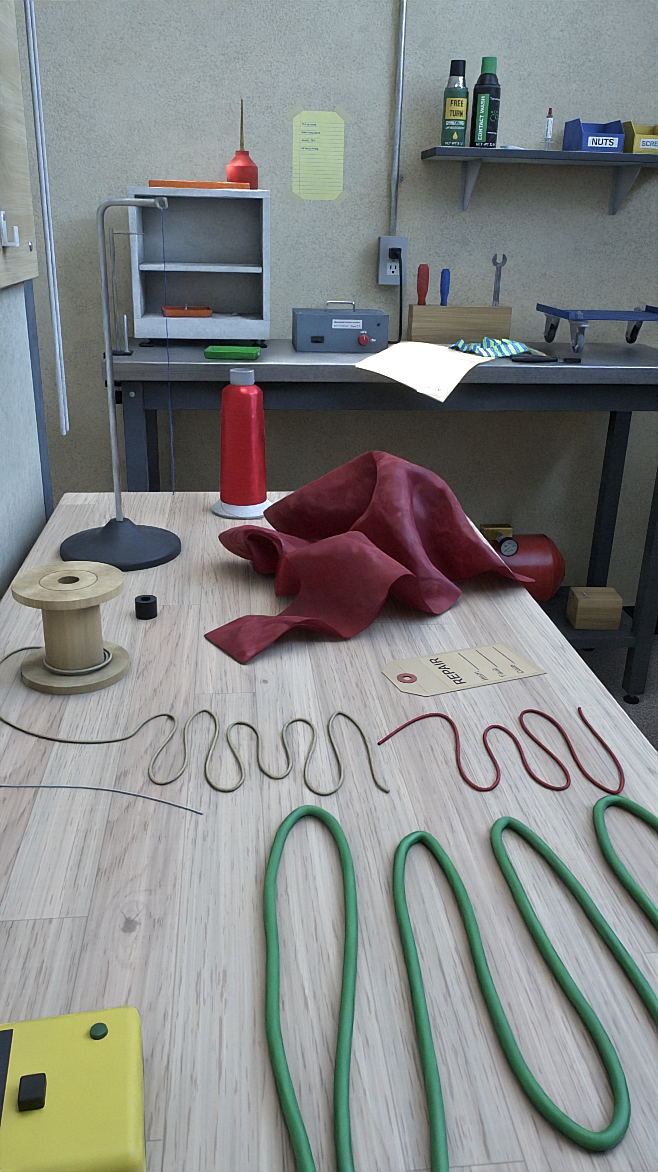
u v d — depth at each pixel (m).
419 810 0.481
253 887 0.422
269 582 0.778
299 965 0.379
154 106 2.177
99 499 0.994
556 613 2.500
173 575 0.788
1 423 0.826
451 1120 0.315
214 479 2.533
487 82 2.144
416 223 2.339
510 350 2.161
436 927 0.401
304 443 2.522
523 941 0.395
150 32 2.120
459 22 2.180
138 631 0.680
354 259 2.355
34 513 0.957
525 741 0.548
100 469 2.489
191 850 0.446
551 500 2.664
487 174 2.313
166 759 0.520
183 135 2.207
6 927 0.395
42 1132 0.280
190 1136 0.307
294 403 2.051
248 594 0.752
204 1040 0.343
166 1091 0.323
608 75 2.257
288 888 0.422
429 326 2.331
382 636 0.682
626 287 2.456
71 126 2.174
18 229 0.827
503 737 0.552
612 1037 0.349
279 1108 0.318
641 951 0.391
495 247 2.381
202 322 2.153
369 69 2.196
